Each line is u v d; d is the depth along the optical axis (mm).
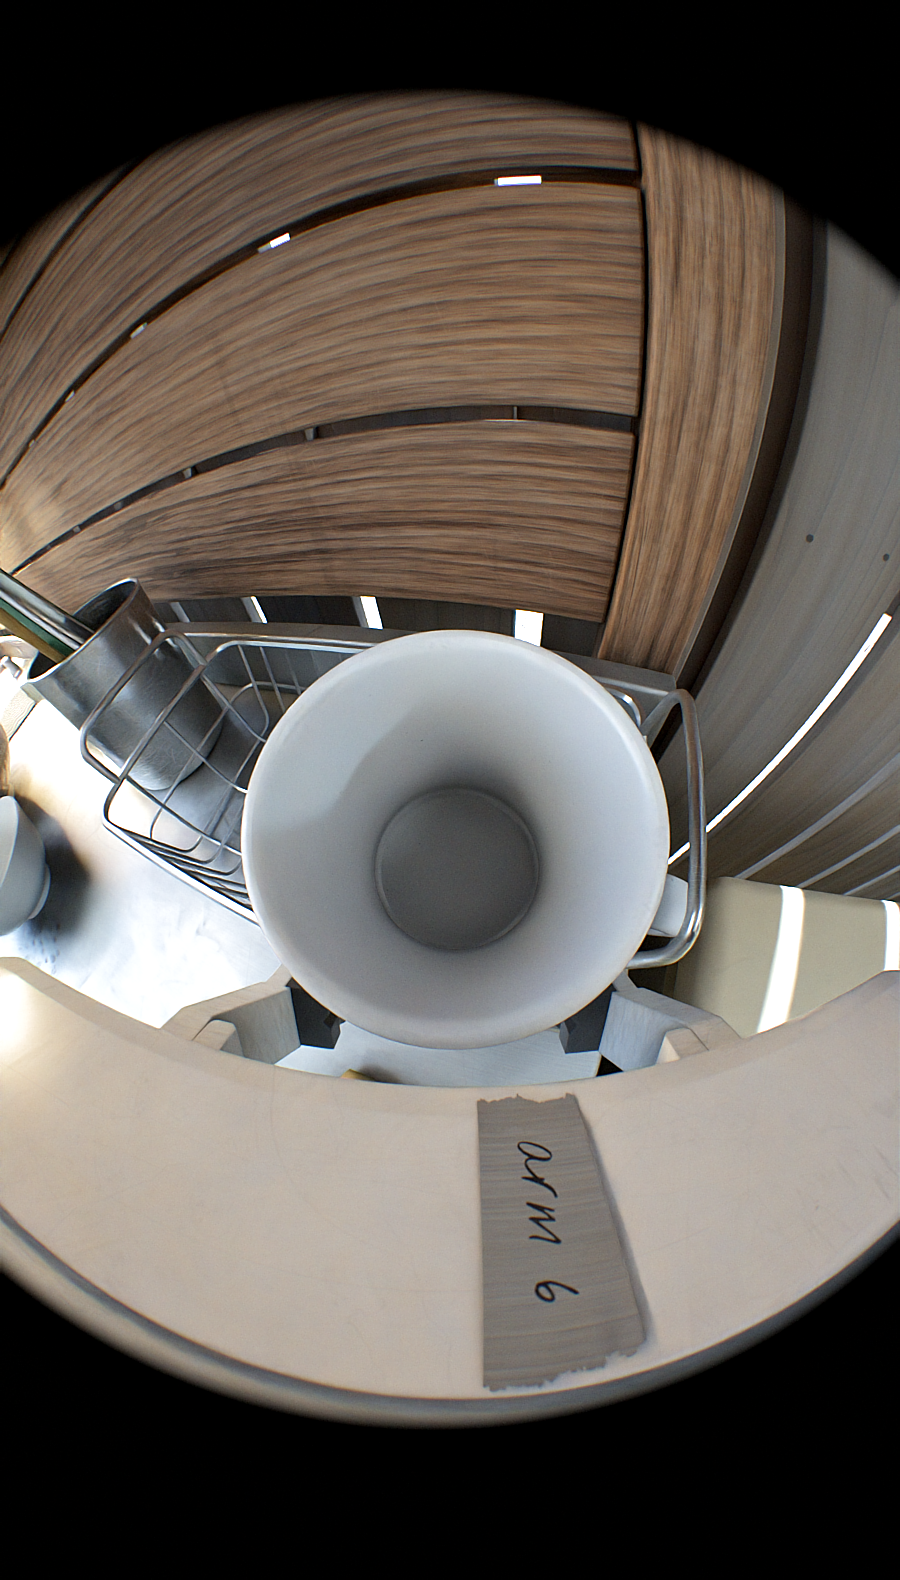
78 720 174
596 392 91
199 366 103
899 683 136
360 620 301
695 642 226
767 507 131
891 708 152
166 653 207
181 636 188
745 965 159
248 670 231
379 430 129
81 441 137
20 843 170
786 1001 138
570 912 86
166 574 243
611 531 137
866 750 190
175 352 94
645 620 161
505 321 77
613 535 138
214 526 194
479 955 105
